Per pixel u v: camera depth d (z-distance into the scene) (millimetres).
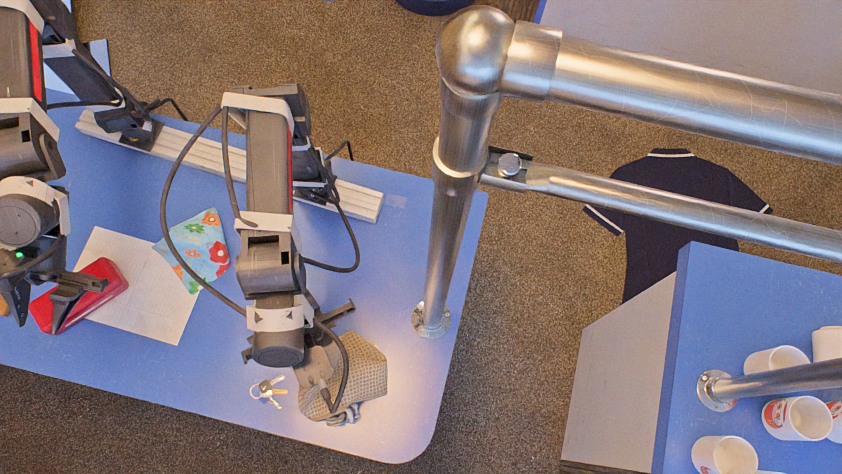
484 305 2156
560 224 2250
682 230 2245
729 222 488
